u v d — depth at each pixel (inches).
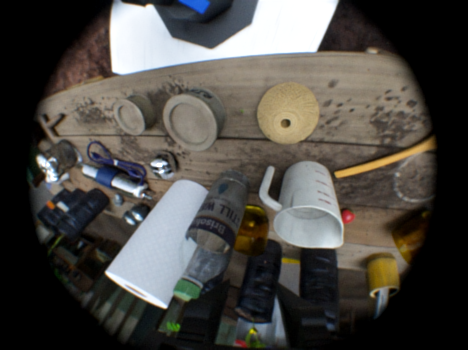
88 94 13.95
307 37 10.49
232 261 80.46
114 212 27.09
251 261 16.84
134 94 12.41
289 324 5.71
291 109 7.74
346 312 83.10
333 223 10.04
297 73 8.87
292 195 9.51
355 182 11.49
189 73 10.55
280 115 8.06
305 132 8.36
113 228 106.69
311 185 9.60
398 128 8.66
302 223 11.59
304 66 8.57
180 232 13.01
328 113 9.56
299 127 8.10
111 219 97.95
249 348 3.89
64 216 19.66
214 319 5.96
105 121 15.23
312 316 4.59
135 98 11.78
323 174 10.61
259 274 15.40
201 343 4.00
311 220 11.57
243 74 9.71
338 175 11.25
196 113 10.10
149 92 12.16
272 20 10.49
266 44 11.47
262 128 9.09
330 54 7.88
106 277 128.78
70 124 17.28
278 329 50.69
